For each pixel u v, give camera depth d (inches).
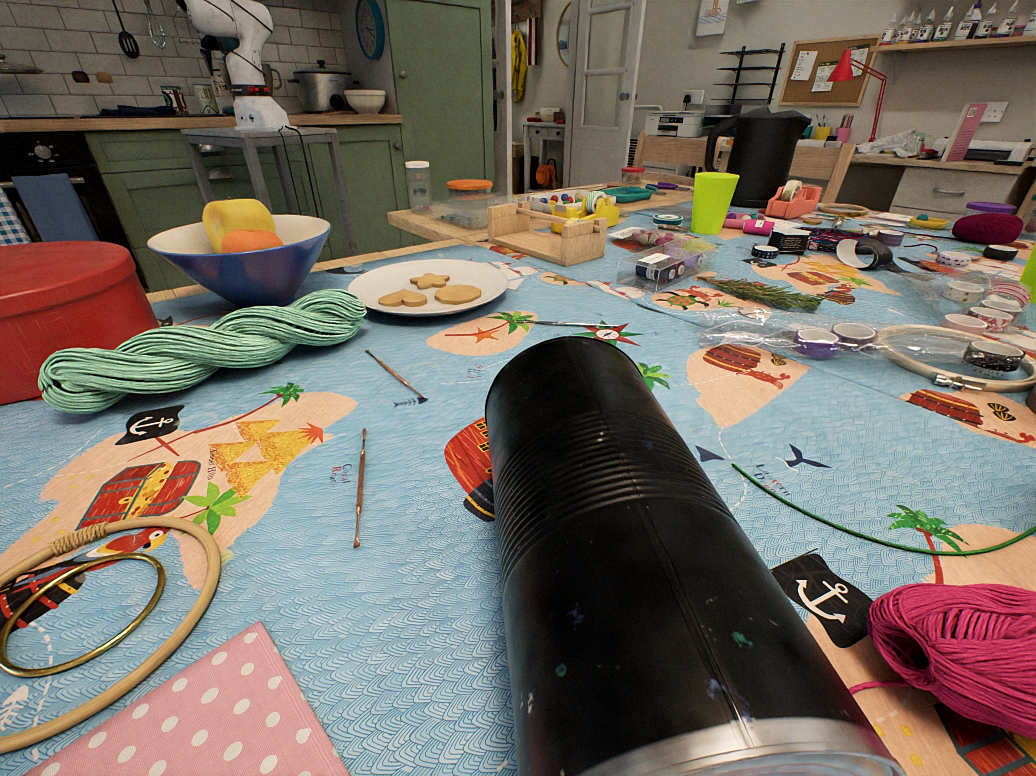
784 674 4.36
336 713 7.51
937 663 6.93
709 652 4.46
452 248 31.31
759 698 4.12
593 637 4.91
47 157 64.90
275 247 18.85
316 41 98.23
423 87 94.33
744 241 33.10
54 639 8.53
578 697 4.60
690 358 17.95
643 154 77.22
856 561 10.03
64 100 79.80
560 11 161.11
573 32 138.87
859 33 103.19
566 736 4.46
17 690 7.79
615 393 8.48
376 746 7.13
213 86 91.01
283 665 8.07
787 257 29.70
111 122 67.64
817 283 25.45
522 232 33.56
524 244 30.74
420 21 89.04
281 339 17.09
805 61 112.02
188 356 15.21
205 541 10.16
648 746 3.98
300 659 8.23
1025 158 81.23
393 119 91.51
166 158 74.40
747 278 26.14
